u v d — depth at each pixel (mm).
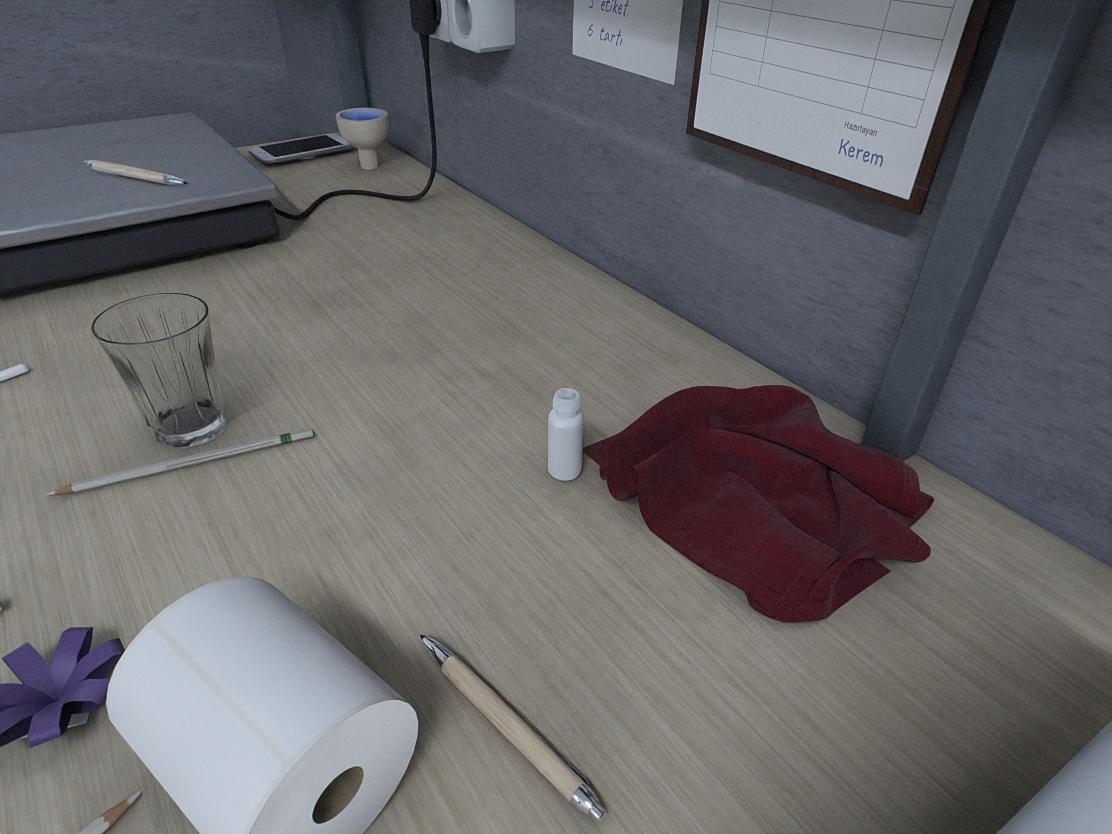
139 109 1357
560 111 798
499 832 340
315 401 606
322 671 312
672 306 755
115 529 488
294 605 363
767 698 397
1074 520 498
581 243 849
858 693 400
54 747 371
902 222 524
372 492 520
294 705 295
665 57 650
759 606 443
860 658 418
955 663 417
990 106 416
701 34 580
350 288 767
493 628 429
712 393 556
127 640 420
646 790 356
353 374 639
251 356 659
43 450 551
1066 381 472
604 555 476
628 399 616
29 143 886
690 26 618
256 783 278
